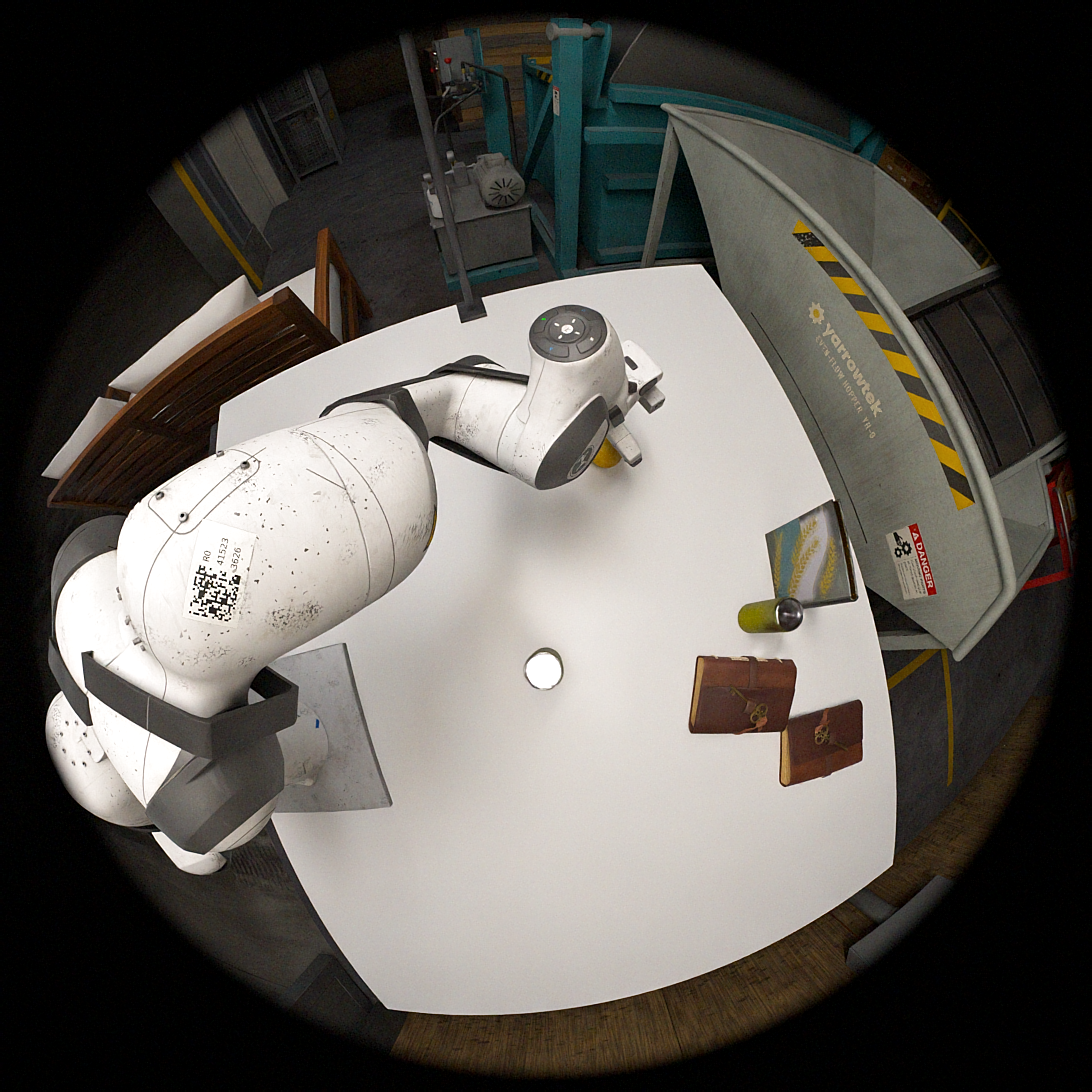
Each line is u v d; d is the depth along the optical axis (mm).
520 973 490
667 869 545
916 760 1140
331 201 2041
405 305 1694
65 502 777
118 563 100
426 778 597
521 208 1332
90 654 102
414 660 642
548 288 805
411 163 2109
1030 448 665
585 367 318
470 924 525
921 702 1203
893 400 564
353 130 2544
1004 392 727
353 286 1424
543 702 622
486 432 373
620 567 666
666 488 693
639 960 490
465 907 536
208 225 1158
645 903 529
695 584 655
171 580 104
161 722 109
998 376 733
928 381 456
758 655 625
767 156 760
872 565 757
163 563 103
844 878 496
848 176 766
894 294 932
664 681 623
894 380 542
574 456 364
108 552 132
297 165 2027
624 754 599
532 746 607
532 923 525
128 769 97
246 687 161
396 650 646
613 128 863
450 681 633
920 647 627
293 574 143
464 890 545
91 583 116
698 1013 679
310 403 761
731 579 655
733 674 580
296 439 161
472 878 552
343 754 591
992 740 1076
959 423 408
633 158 1091
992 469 828
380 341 788
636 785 586
